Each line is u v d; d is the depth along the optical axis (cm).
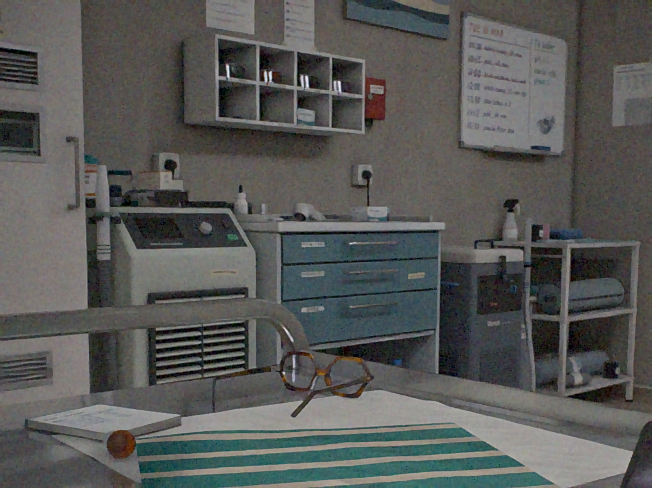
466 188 430.4
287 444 79.9
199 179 325.2
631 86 466.0
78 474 71.0
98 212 240.4
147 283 249.7
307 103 348.6
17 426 86.4
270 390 104.8
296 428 85.5
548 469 73.4
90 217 242.1
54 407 94.8
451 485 68.2
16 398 221.5
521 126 454.5
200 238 265.0
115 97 299.5
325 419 88.9
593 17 477.8
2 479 69.5
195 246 261.6
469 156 429.9
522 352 413.2
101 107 296.4
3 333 92.7
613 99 473.4
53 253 224.9
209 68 305.9
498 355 372.6
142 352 250.5
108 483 68.7
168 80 312.9
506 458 76.0
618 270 478.7
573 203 494.1
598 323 489.1
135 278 247.1
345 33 368.1
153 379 251.8
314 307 295.0
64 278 227.5
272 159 347.6
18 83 214.9
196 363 263.2
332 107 363.7
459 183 426.4
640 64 461.8
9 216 216.4
